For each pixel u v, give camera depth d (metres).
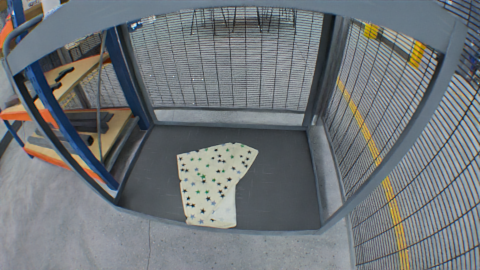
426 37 0.105
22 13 0.176
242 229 0.568
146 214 0.594
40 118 0.283
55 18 0.113
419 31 0.104
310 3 0.116
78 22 0.124
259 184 0.692
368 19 0.114
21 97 0.202
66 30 0.128
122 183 0.664
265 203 0.635
